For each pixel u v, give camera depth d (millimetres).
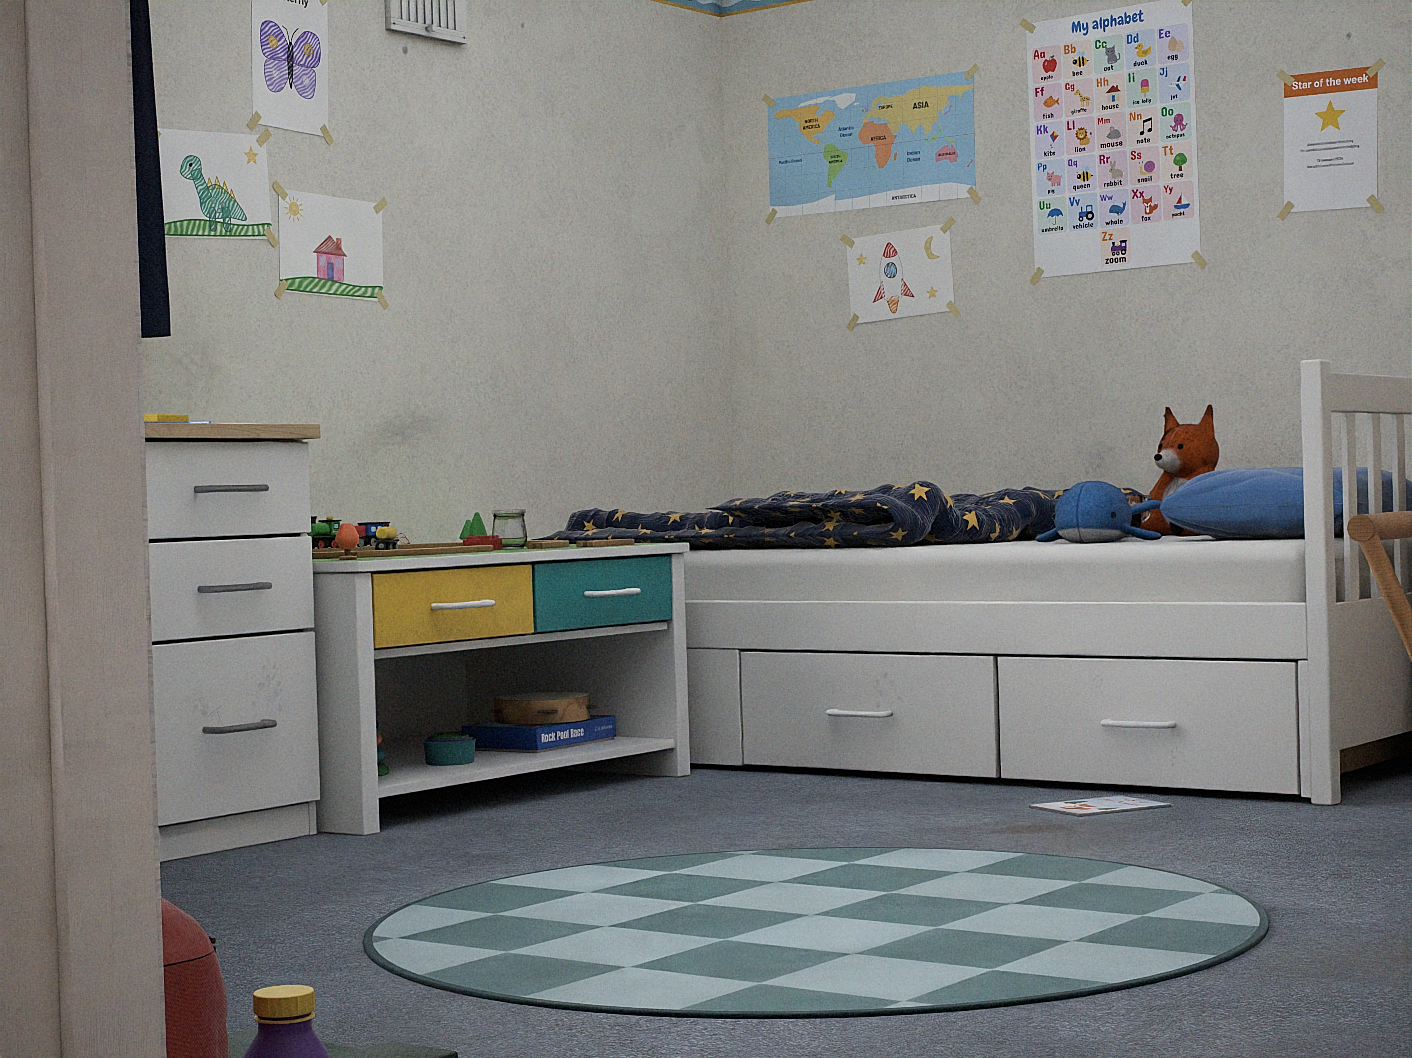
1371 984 2650
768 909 3212
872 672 4664
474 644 4344
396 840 4020
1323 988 2637
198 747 3891
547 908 3272
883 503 4685
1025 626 4450
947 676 4560
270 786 4018
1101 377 5401
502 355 5334
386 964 2906
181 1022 1678
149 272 4417
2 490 1358
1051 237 5465
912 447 5714
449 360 5194
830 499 4886
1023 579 4477
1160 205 5296
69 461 1382
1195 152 5241
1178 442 4973
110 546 1420
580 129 5564
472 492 5248
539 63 5448
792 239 5905
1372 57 4992
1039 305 5491
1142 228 5325
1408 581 4539
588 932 3081
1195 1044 2393
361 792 4086
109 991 1400
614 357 5657
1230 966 2771
